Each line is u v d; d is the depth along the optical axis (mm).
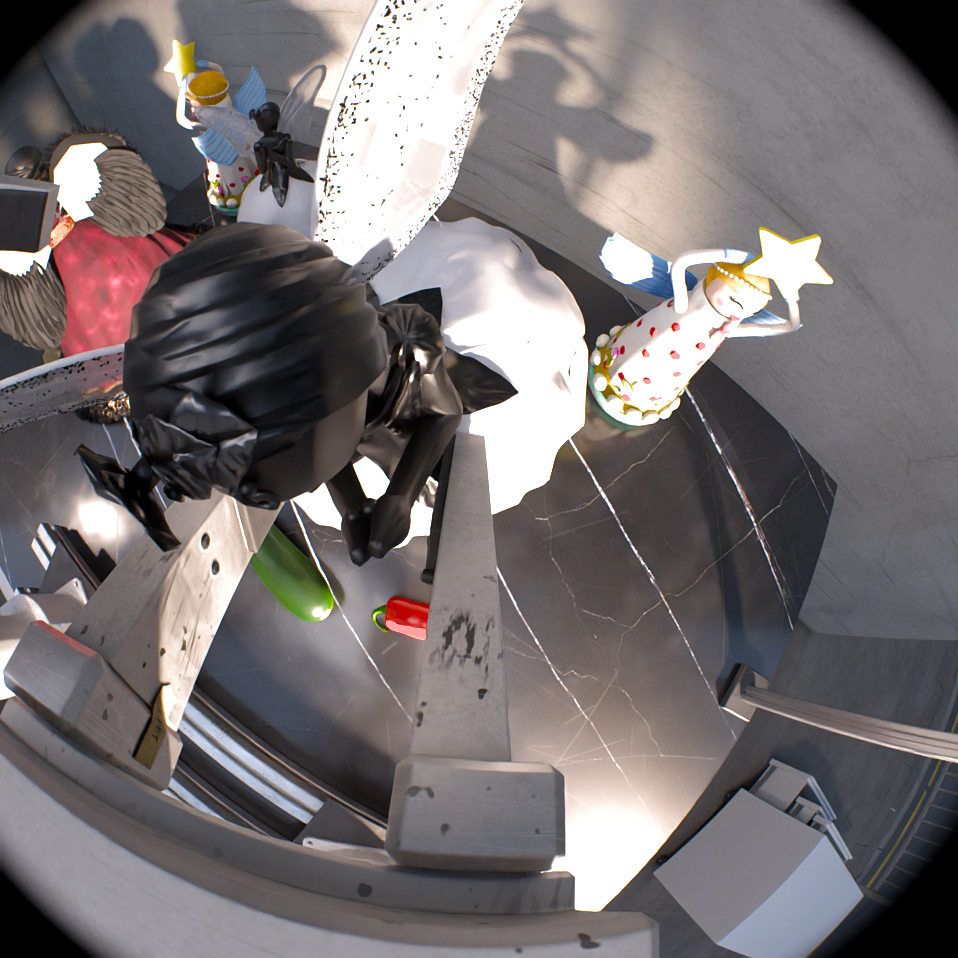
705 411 477
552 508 435
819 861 538
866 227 278
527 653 403
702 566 436
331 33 433
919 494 470
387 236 101
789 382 582
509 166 591
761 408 489
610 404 436
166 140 1019
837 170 253
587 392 466
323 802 316
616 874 345
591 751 384
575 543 430
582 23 287
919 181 169
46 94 742
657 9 220
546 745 383
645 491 448
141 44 499
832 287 387
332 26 416
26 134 830
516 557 422
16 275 196
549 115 456
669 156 409
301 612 350
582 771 378
